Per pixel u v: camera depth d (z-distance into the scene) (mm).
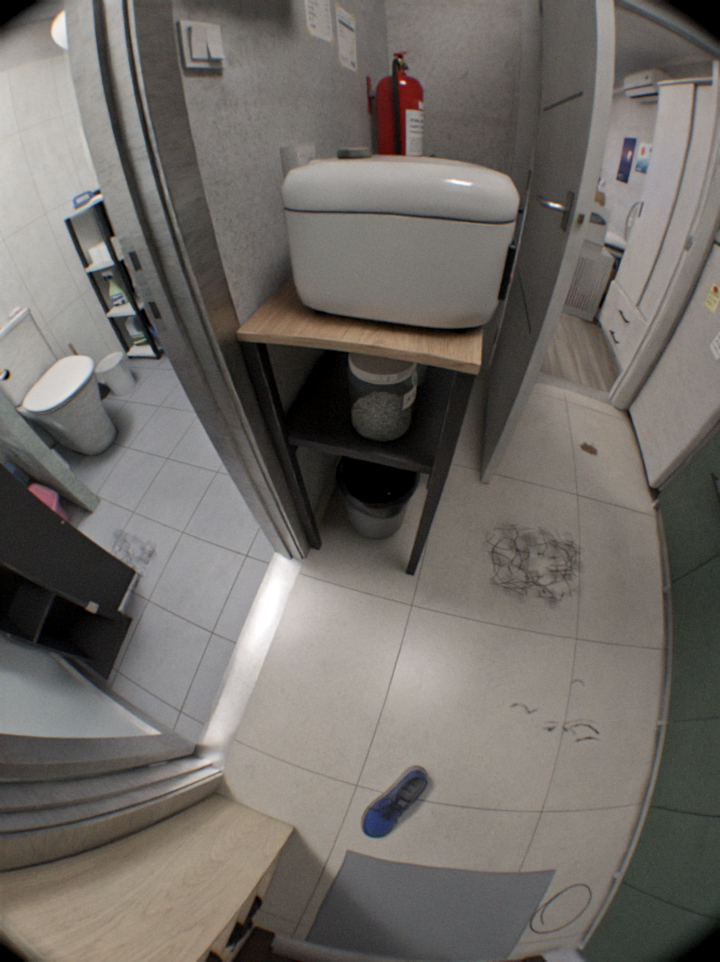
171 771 594
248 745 824
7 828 115
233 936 267
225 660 977
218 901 253
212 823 534
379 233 339
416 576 1115
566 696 839
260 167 396
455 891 501
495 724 825
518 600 1040
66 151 823
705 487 820
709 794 297
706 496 808
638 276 1363
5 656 568
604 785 632
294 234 384
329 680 941
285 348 694
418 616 1039
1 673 472
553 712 817
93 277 1460
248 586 1118
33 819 170
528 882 473
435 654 968
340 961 328
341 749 820
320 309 469
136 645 993
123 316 1848
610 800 591
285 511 887
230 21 141
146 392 1756
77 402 1185
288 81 323
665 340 1112
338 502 1288
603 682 840
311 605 1077
